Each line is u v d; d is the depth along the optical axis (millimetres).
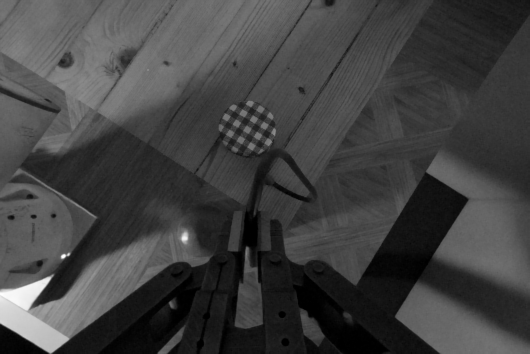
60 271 378
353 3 411
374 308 93
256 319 380
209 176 392
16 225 316
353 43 406
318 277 106
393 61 407
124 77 404
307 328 379
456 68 406
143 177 396
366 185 393
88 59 406
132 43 408
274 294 93
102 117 403
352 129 399
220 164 394
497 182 1009
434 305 1081
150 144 396
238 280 122
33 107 232
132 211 392
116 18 411
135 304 94
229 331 87
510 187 991
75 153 399
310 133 396
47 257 346
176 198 393
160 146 396
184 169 396
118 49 407
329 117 398
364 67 404
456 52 407
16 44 408
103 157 398
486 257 1008
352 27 408
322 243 387
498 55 407
